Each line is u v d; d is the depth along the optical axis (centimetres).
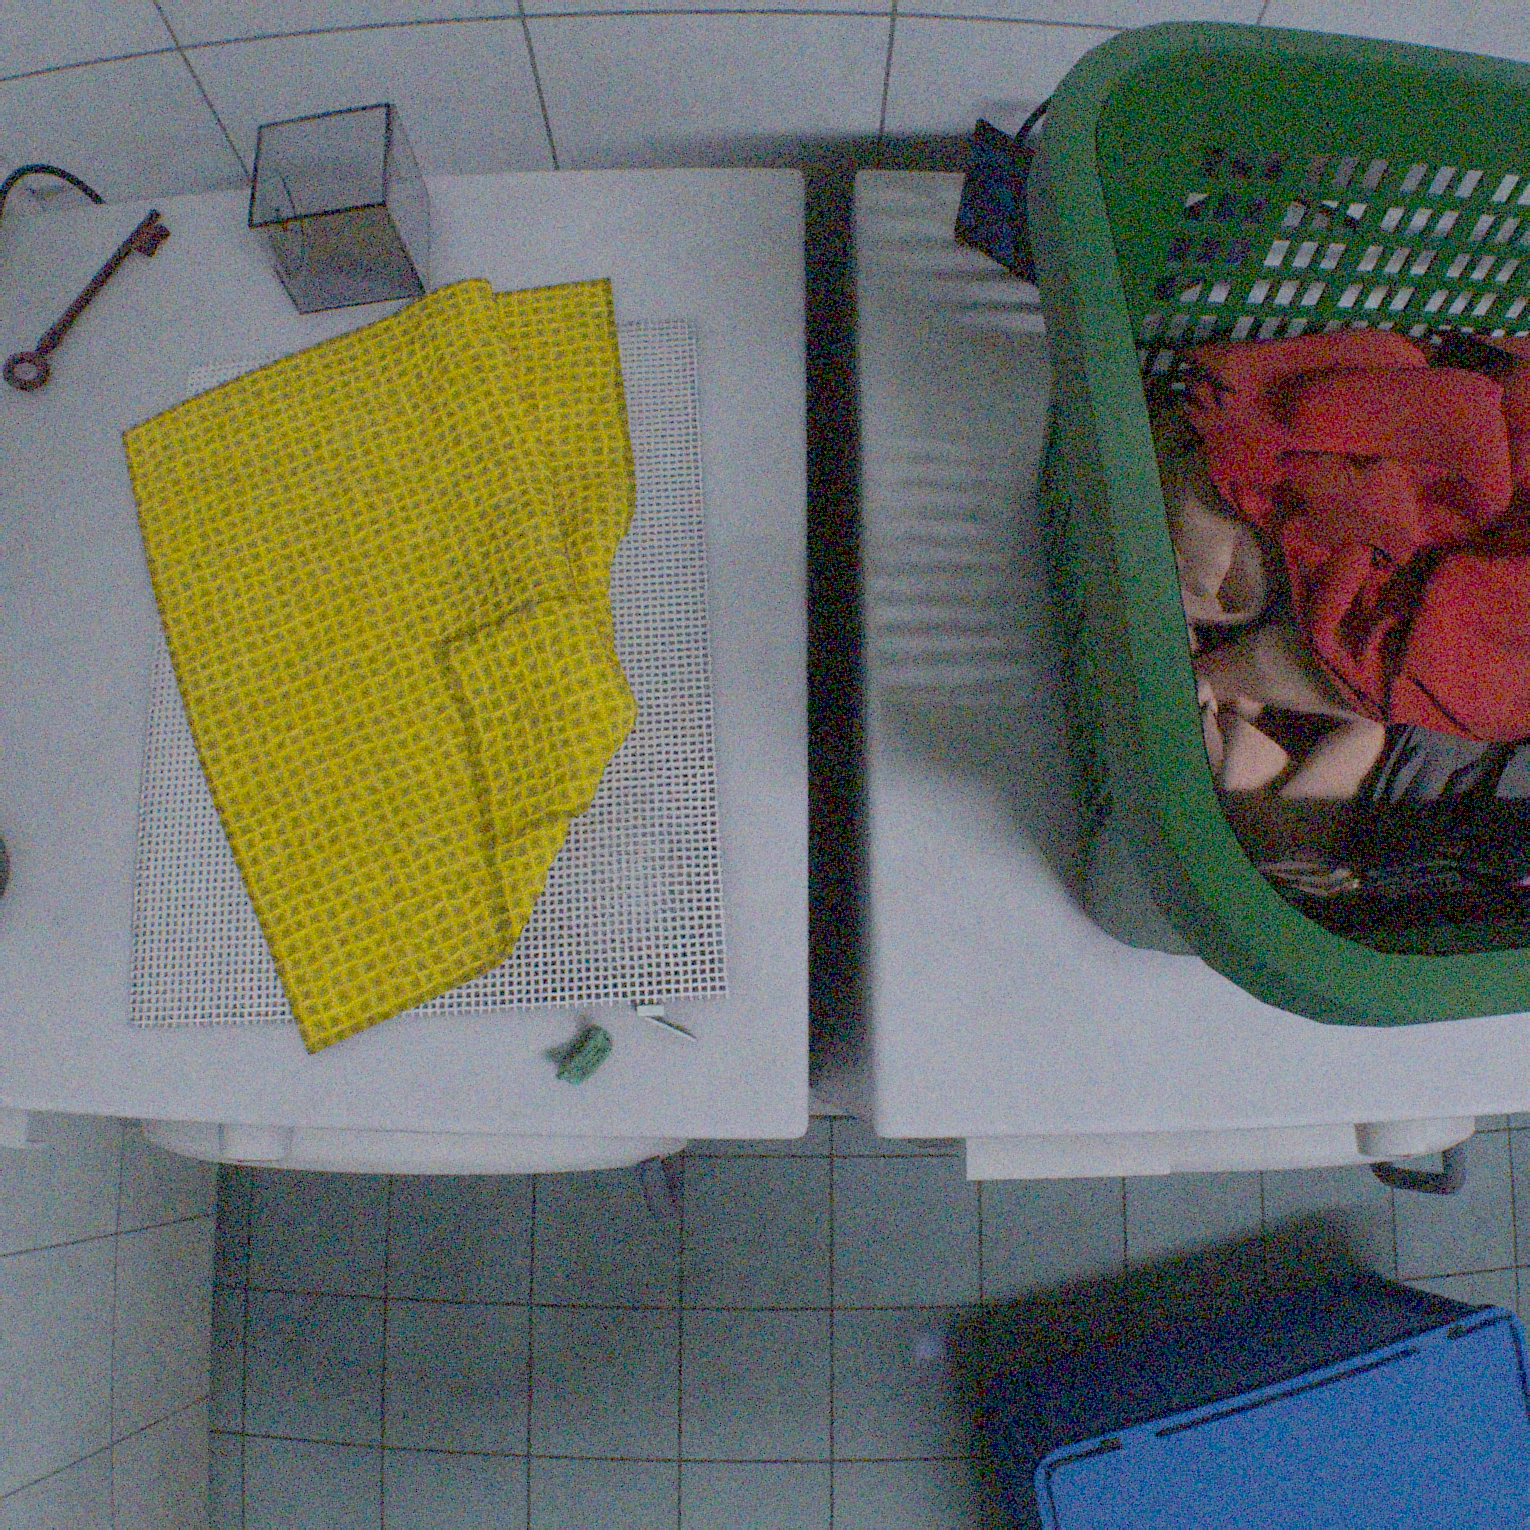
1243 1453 107.5
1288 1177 145.1
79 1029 50.8
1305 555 40.8
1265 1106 50.8
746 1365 138.6
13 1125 55.5
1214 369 44.0
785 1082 50.9
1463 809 44.0
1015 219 58.5
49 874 52.7
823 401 111.8
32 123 71.3
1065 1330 140.0
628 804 54.0
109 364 60.2
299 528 57.0
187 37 66.1
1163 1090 50.9
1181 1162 68.2
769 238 62.5
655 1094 50.6
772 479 58.5
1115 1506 106.2
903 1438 136.4
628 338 60.4
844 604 74.8
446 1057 50.9
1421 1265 142.0
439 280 61.6
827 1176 144.8
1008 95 73.9
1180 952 48.2
